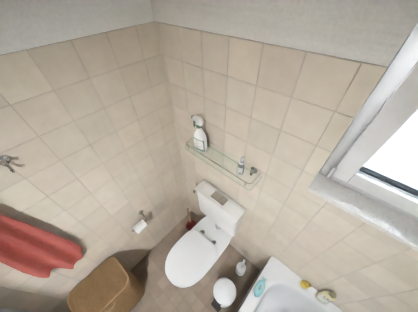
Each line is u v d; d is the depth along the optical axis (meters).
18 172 0.797
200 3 0.705
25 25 0.619
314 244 1.054
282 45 0.595
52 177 0.910
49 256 1.053
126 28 0.845
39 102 0.738
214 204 1.394
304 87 0.618
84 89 0.834
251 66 0.704
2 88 0.645
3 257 0.870
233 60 0.742
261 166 0.987
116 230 1.461
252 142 0.931
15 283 1.029
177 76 1.041
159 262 1.979
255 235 1.512
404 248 0.698
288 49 0.587
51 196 0.951
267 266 1.434
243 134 0.943
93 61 0.810
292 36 0.563
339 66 0.524
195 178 1.695
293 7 0.522
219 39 0.732
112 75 0.895
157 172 1.504
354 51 0.488
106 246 1.462
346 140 0.725
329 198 0.801
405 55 0.500
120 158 1.162
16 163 0.776
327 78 0.559
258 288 1.316
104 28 0.786
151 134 1.262
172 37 0.899
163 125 1.305
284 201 1.020
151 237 1.934
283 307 1.575
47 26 0.659
